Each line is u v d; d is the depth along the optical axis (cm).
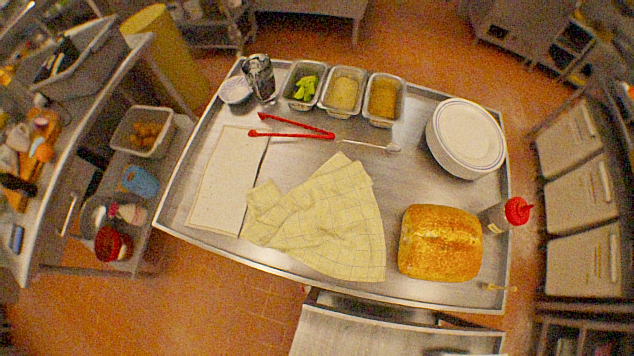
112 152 135.6
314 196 51.0
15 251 38.7
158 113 130.1
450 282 40.4
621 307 38.7
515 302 107.1
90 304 112.1
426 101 63.4
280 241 46.8
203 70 192.2
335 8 162.0
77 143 59.1
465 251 37.4
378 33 204.1
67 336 98.3
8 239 41.6
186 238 47.3
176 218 52.2
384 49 193.6
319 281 43.7
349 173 53.8
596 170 76.8
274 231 50.2
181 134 135.5
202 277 124.0
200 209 52.1
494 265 44.7
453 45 199.0
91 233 106.6
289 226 48.3
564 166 106.8
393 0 235.5
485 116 53.1
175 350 105.1
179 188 55.4
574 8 107.9
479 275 44.2
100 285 118.7
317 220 49.9
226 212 51.8
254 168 55.3
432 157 56.3
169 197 52.8
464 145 51.3
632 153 49.0
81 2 184.9
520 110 165.6
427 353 37.7
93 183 137.5
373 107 59.6
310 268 47.3
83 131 60.7
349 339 40.3
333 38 201.1
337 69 61.4
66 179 57.3
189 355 104.3
